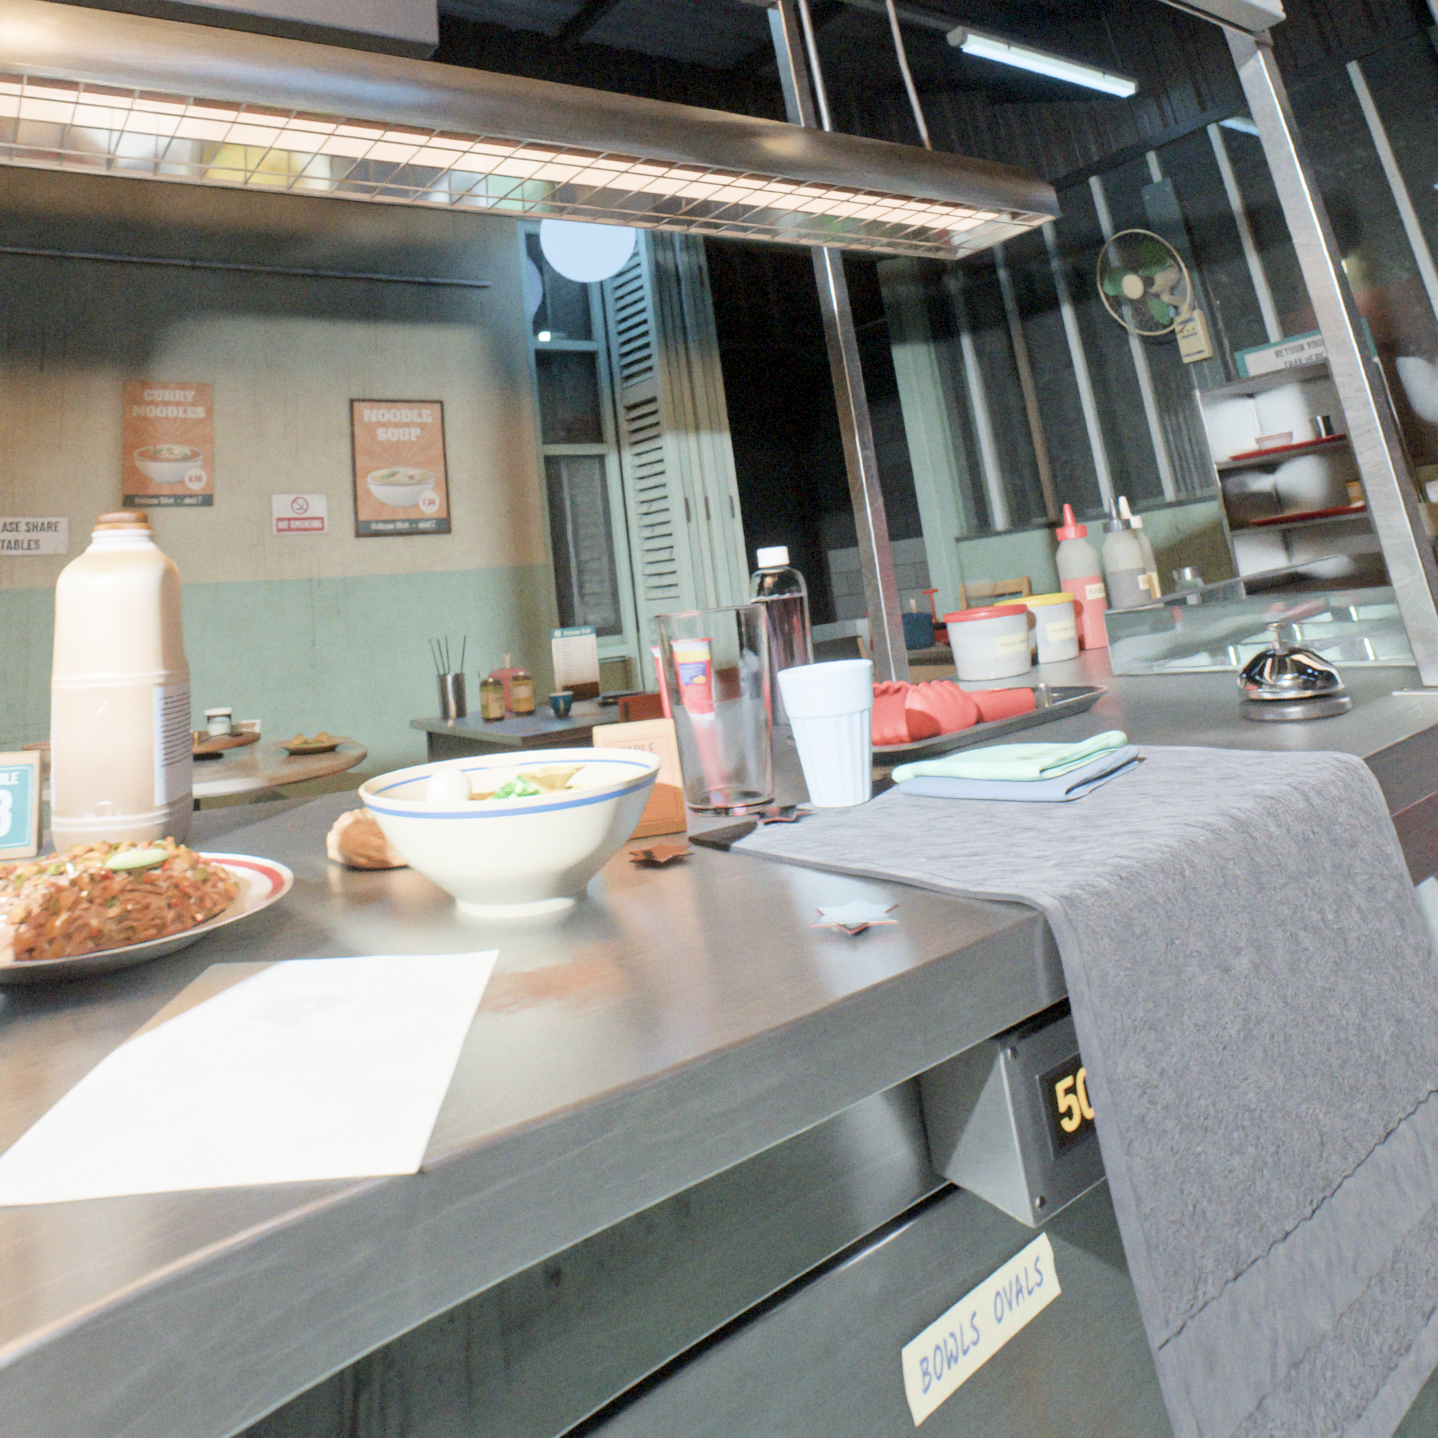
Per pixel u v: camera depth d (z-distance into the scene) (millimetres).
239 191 3964
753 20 5103
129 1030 423
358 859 683
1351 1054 518
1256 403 3952
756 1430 390
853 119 5979
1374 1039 532
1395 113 6516
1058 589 4645
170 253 3749
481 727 2727
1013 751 739
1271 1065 482
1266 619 1366
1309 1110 485
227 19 1219
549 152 892
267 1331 272
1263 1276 437
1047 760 672
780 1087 370
